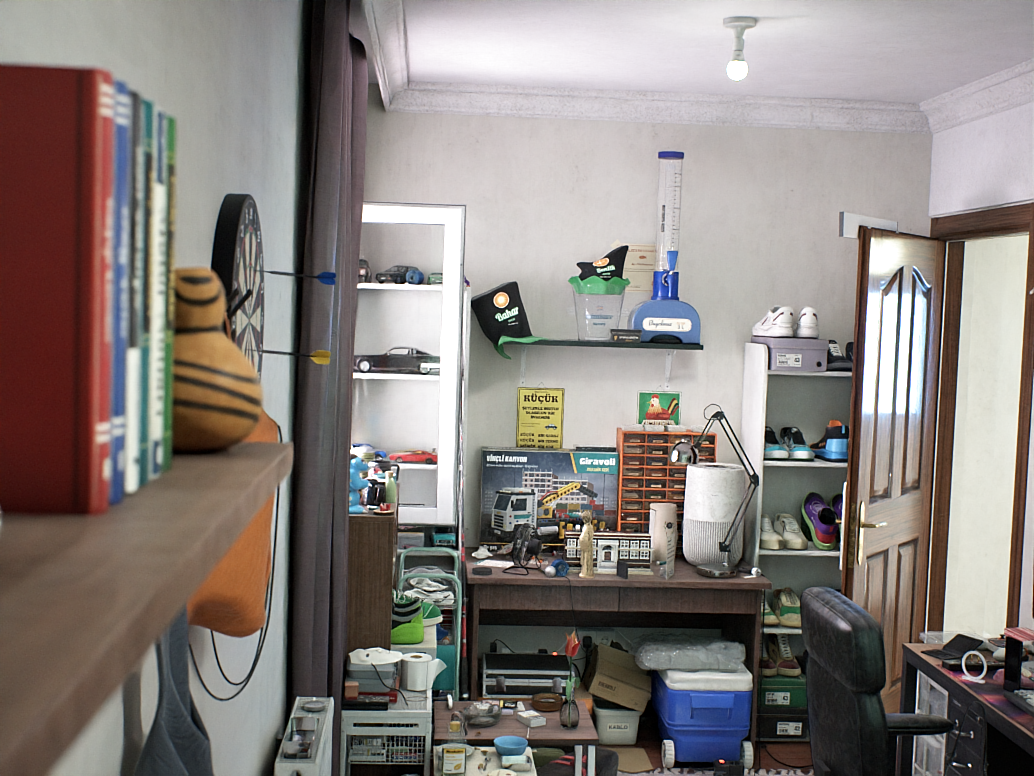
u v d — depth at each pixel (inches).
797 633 215.52
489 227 221.27
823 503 221.40
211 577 77.47
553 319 223.04
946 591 226.97
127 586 21.46
